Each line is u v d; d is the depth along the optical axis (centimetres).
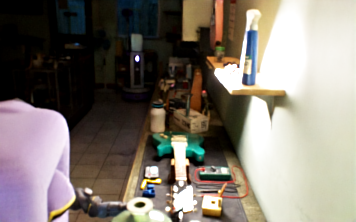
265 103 131.1
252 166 150.0
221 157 180.3
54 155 69.0
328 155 78.2
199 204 134.3
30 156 59.7
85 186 311.5
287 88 106.5
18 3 679.4
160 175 157.7
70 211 271.8
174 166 147.8
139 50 599.1
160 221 66.2
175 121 234.5
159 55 711.4
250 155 154.2
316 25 86.3
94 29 696.2
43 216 59.7
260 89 107.7
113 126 481.5
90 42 703.2
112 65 716.0
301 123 94.5
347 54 70.8
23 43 702.5
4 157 57.1
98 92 687.7
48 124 76.3
